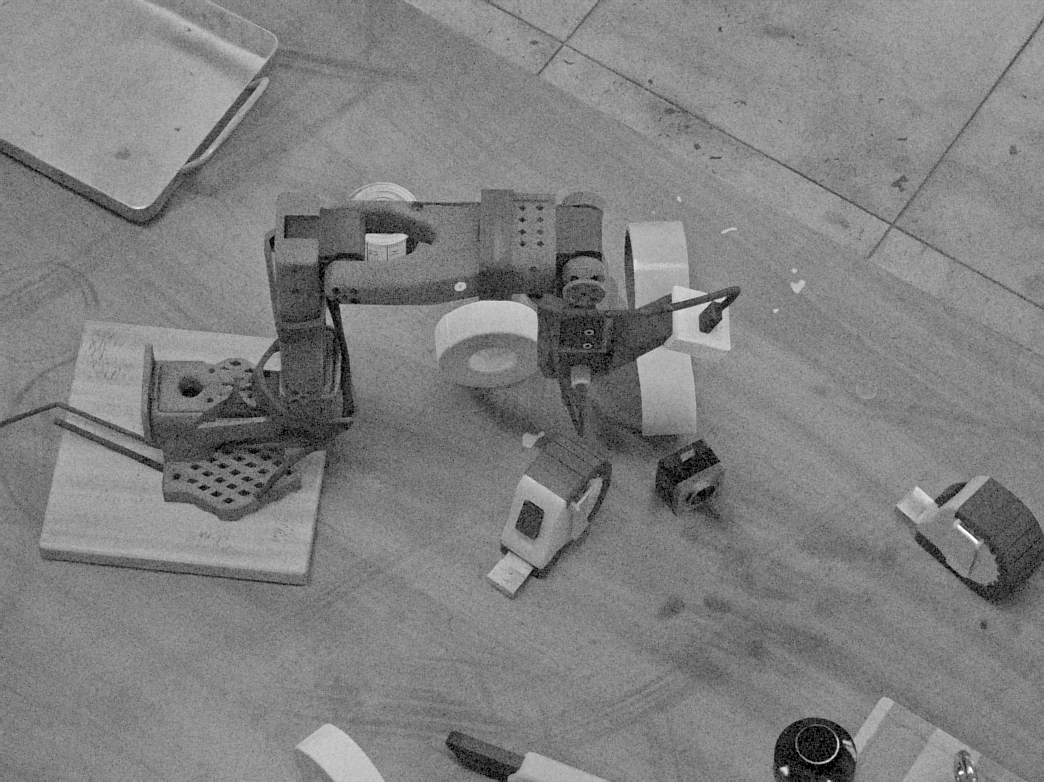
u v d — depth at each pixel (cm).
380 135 205.2
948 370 196.4
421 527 189.9
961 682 185.0
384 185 200.0
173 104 205.9
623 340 173.9
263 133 205.1
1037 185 308.5
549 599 187.4
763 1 320.1
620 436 193.5
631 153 204.8
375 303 169.6
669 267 192.2
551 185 203.4
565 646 185.8
